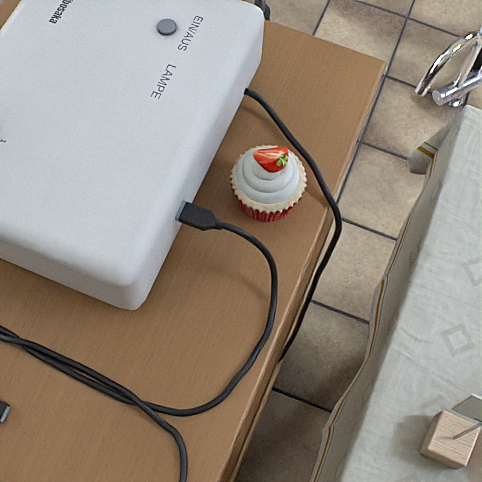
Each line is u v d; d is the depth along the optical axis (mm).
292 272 687
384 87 1796
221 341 661
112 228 591
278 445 1468
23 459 617
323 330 1561
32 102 634
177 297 676
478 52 1599
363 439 747
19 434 625
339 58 780
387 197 1682
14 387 640
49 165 611
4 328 655
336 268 1614
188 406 638
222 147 735
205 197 714
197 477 616
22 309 668
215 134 668
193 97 639
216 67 651
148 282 631
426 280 814
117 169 611
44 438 624
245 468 1450
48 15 671
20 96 637
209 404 634
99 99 636
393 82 1802
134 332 662
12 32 663
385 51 1838
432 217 844
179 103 636
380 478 732
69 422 630
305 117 751
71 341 658
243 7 678
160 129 626
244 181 670
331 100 759
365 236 1644
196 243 696
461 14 1894
